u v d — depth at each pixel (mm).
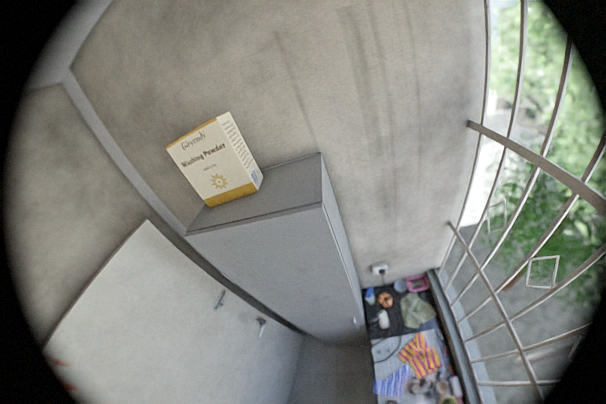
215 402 666
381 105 491
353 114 517
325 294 670
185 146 427
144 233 584
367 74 438
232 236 458
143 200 773
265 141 587
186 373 594
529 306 304
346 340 1410
